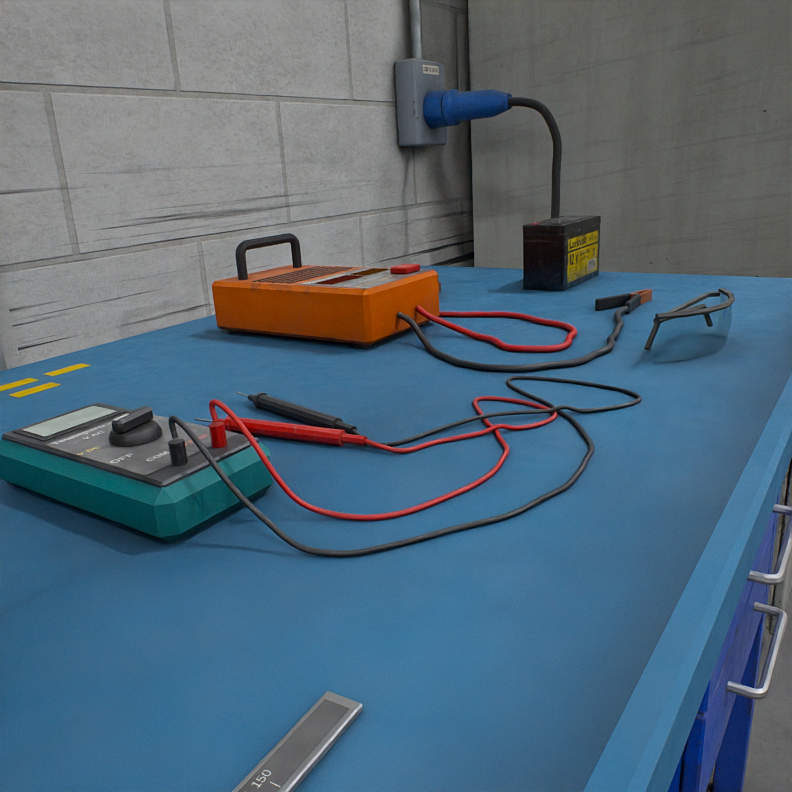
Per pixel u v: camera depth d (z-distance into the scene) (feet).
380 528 1.298
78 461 1.391
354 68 4.283
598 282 3.579
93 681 0.945
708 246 4.448
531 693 0.877
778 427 1.640
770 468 1.449
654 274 3.709
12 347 2.807
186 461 1.329
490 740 0.810
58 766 0.809
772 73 3.999
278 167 3.872
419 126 4.637
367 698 0.886
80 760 0.816
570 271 3.429
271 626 1.038
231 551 1.250
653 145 4.459
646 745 0.789
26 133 2.743
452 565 1.166
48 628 1.063
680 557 1.147
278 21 3.734
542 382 2.069
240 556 1.232
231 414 1.353
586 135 4.670
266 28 3.672
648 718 0.827
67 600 1.132
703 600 1.035
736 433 1.622
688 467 1.466
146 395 2.178
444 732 0.825
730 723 3.909
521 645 0.965
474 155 5.150
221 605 1.096
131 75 3.078
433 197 5.189
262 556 1.228
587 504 1.339
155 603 1.111
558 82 4.672
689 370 2.096
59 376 2.454
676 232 4.530
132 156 3.134
